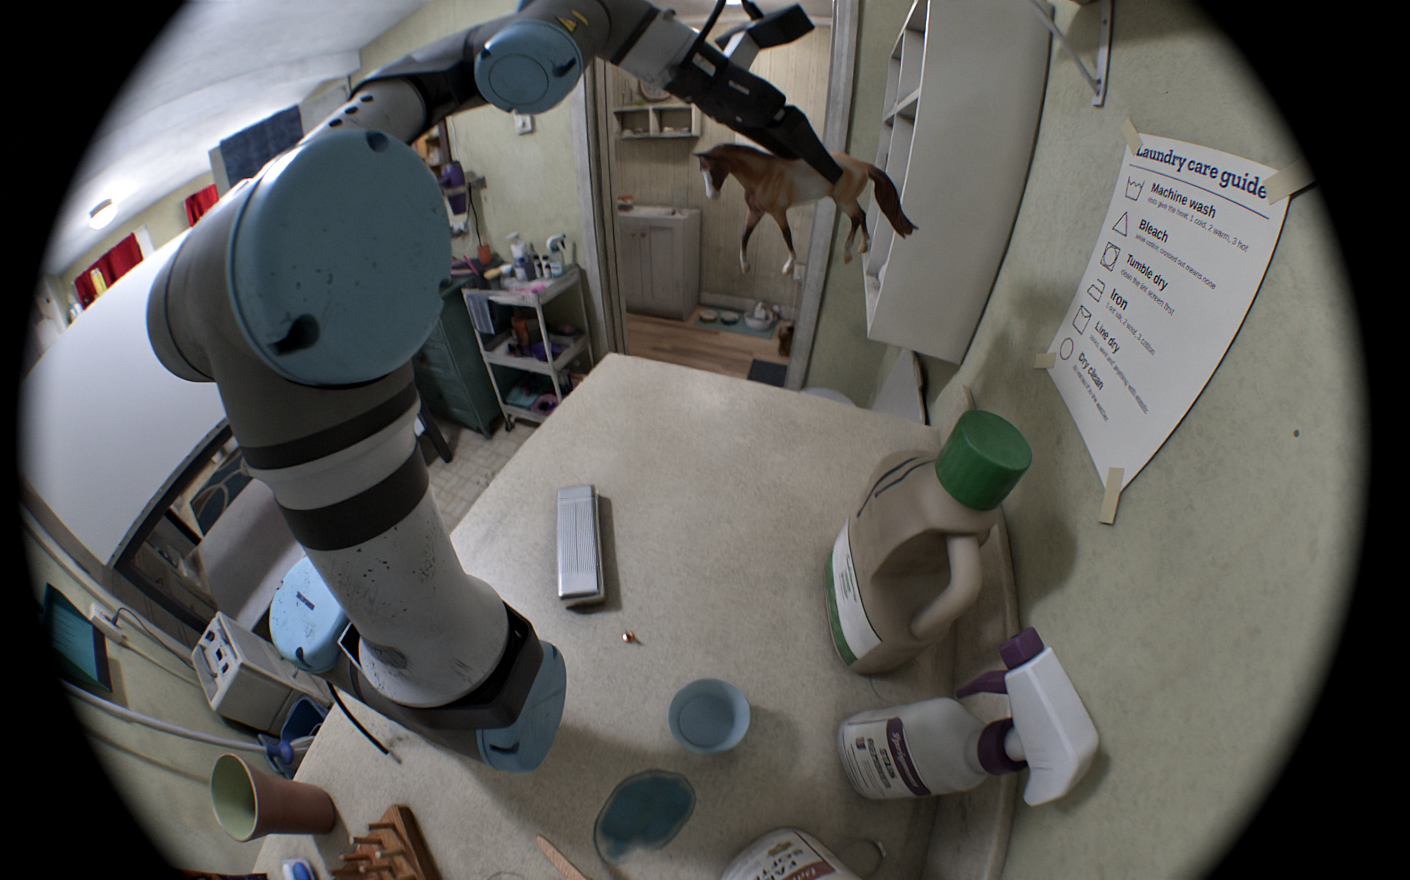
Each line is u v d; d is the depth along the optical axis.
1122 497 0.180
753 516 0.481
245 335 0.051
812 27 0.176
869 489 0.314
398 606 0.118
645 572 0.424
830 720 0.304
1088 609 0.185
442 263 0.102
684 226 2.280
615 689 0.329
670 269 2.507
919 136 0.374
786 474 0.532
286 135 0.919
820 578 0.418
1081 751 0.079
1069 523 0.240
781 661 0.351
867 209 1.013
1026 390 0.359
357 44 0.768
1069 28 0.138
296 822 0.117
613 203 1.402
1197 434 0.112
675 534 0.461
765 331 2.694
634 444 0.569
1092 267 0.229
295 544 1.076
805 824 0.231
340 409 0.083
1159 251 0.136
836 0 0.577
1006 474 0.185
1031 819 0.126
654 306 2.744
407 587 0.120
